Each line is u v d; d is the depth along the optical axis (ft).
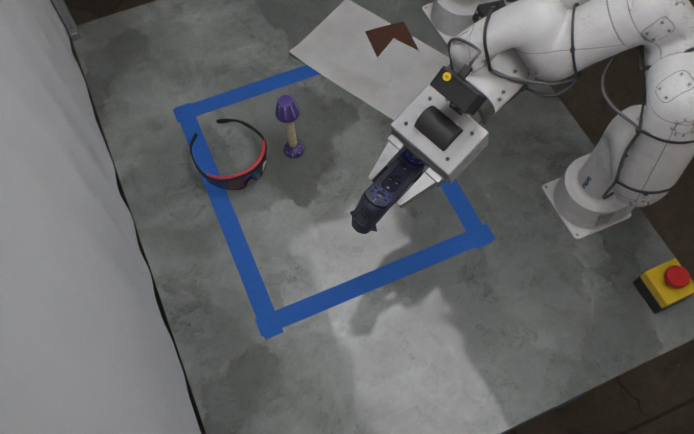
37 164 2.269
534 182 4.168
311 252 3.953
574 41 2.739
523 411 3.540
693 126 2.604
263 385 3.601
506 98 3.093
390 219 4.052
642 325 3.752
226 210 4.079
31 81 2.686
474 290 3.846
